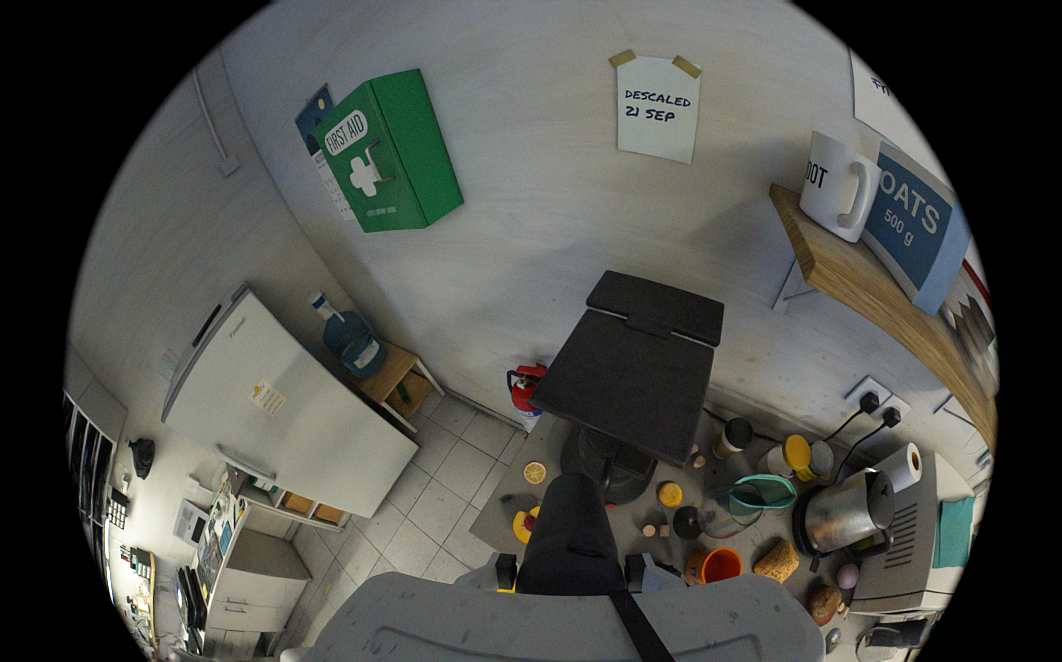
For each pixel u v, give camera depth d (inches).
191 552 24.57
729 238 11.93
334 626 2.58
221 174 17.32
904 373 7.13
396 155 12.90
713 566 15.49
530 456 23.65
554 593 4.72
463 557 50.50
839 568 10.89
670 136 9.11
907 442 8.54
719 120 6.97
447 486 59.85
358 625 2.78
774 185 7.53
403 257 31.46
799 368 14.65
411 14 4.88
